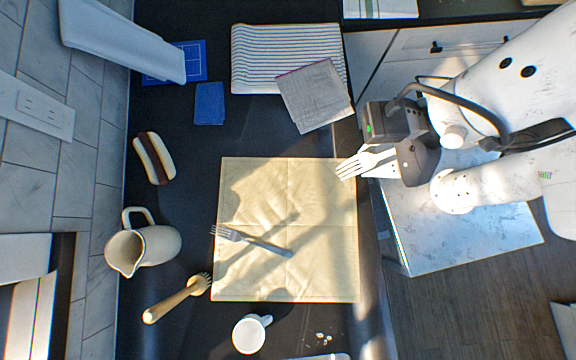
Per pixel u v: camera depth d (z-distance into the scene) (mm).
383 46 768
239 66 589
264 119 580
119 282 497
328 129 576
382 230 1112
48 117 372
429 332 1309
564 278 1376
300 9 652
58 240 361
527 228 572
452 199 541
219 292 494
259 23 641
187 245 514
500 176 411
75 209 413
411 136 251
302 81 584
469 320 1324
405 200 584
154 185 542
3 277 293
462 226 572
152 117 579
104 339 449
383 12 643
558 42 142
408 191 589
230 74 606
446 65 899
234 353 470
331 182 546
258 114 583
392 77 954
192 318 483
